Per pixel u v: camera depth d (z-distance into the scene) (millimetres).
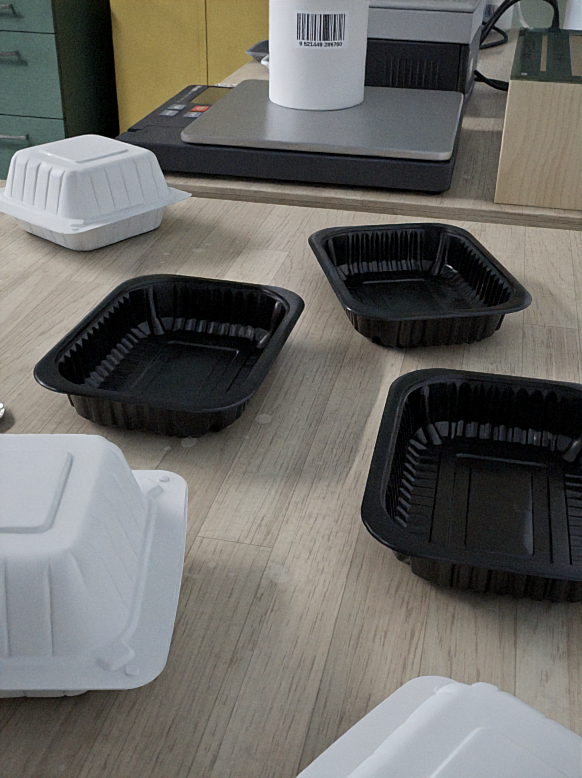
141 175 865
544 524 519
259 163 1028
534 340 717
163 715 402
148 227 894
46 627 379
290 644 439
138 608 410
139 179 865
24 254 849
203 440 588
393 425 538
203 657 431
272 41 1128
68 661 380
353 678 421
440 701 316
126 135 1068
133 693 412
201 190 1037
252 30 3015
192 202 982
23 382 648
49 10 2889
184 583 474
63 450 439
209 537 506
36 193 848
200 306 717
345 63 1113
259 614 456
